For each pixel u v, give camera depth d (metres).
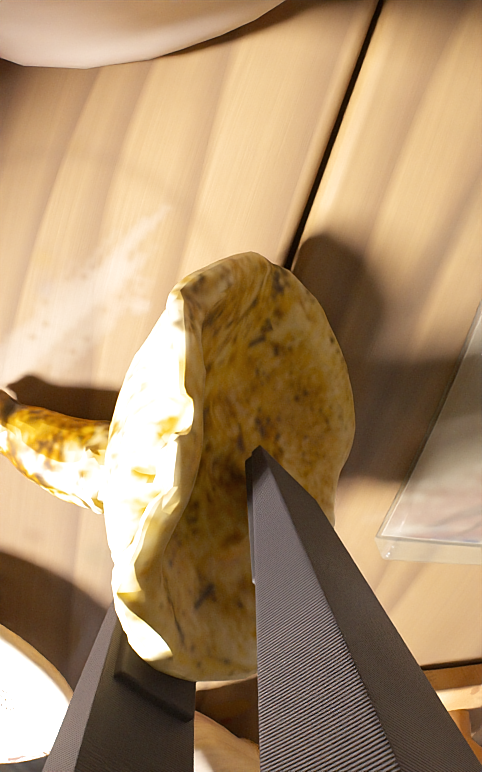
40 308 0.096
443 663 0.160
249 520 0.072
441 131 0.090
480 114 0.089
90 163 0.086
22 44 0.064
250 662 0.076
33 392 0.103
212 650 0.073
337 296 0.102
